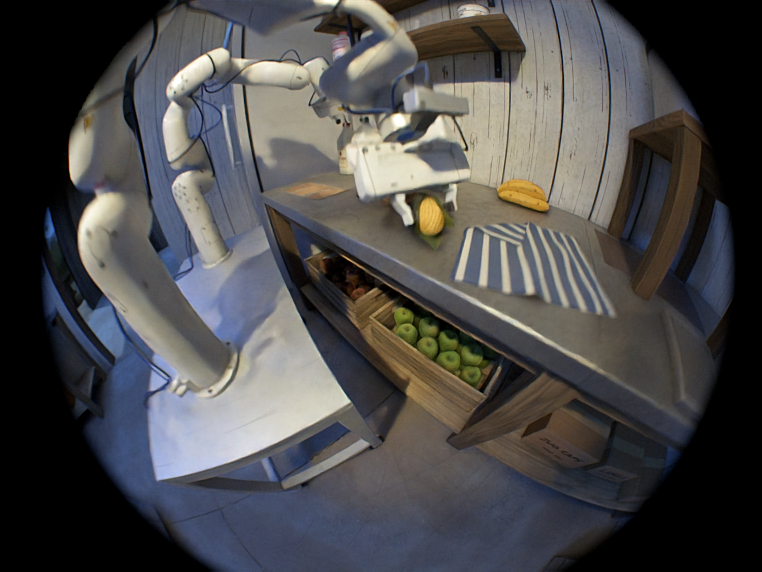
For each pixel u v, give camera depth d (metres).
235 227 1.291
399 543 0.260
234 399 0.205
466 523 0.300
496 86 0.424
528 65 0.304
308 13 0.085
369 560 0.190
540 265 0.246
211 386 0.204
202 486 0.109
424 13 0.349
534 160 0.482
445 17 0.327
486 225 0.359
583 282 0.205
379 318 0.721
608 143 0.267
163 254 2.227
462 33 0.277
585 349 0.132
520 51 0.284
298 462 0.523
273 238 1.010
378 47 0.139
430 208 0.285
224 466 0.125
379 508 0.392
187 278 0.458
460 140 0.632
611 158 0.282
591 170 0.354
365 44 0.139
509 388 0.315
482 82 0.445
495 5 0.193
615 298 0.175
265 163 0.801
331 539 0.261
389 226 0.361
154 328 0.126
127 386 0.466
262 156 0.772
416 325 0.798
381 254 0.289
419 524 0.327
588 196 0.398
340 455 0.440
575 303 0.181
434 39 0.338
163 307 0.139
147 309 0.117
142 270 0.110
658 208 0.202
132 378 0.541
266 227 0.954
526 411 0.236
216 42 0.411
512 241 0.301
